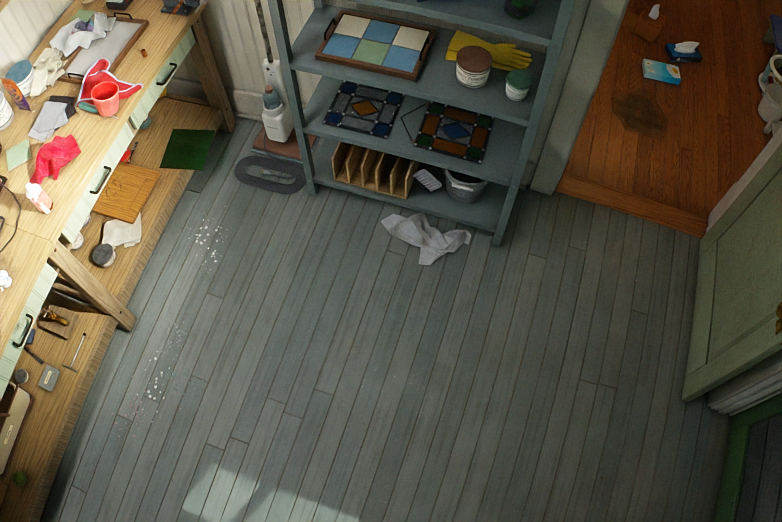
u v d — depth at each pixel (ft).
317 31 6.936
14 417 6.958
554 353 8.306
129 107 6.726
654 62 10.451
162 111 9.385
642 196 9.356
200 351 8.380
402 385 8.160
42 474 6.955
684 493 7.388
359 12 7.068
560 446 7.760
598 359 8.251
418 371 8.238
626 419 7.877
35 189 5.782
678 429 7.778
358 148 8.773
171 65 7.463
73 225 6.464
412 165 8.415
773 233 6.275
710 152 9.753
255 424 7.949
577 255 8.929
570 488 7.514
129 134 7.060
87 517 7.342
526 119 6.337
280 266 8.913
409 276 8.821
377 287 8.756
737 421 7.555
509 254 8.946
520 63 6.639
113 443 7.807
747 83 10.519
